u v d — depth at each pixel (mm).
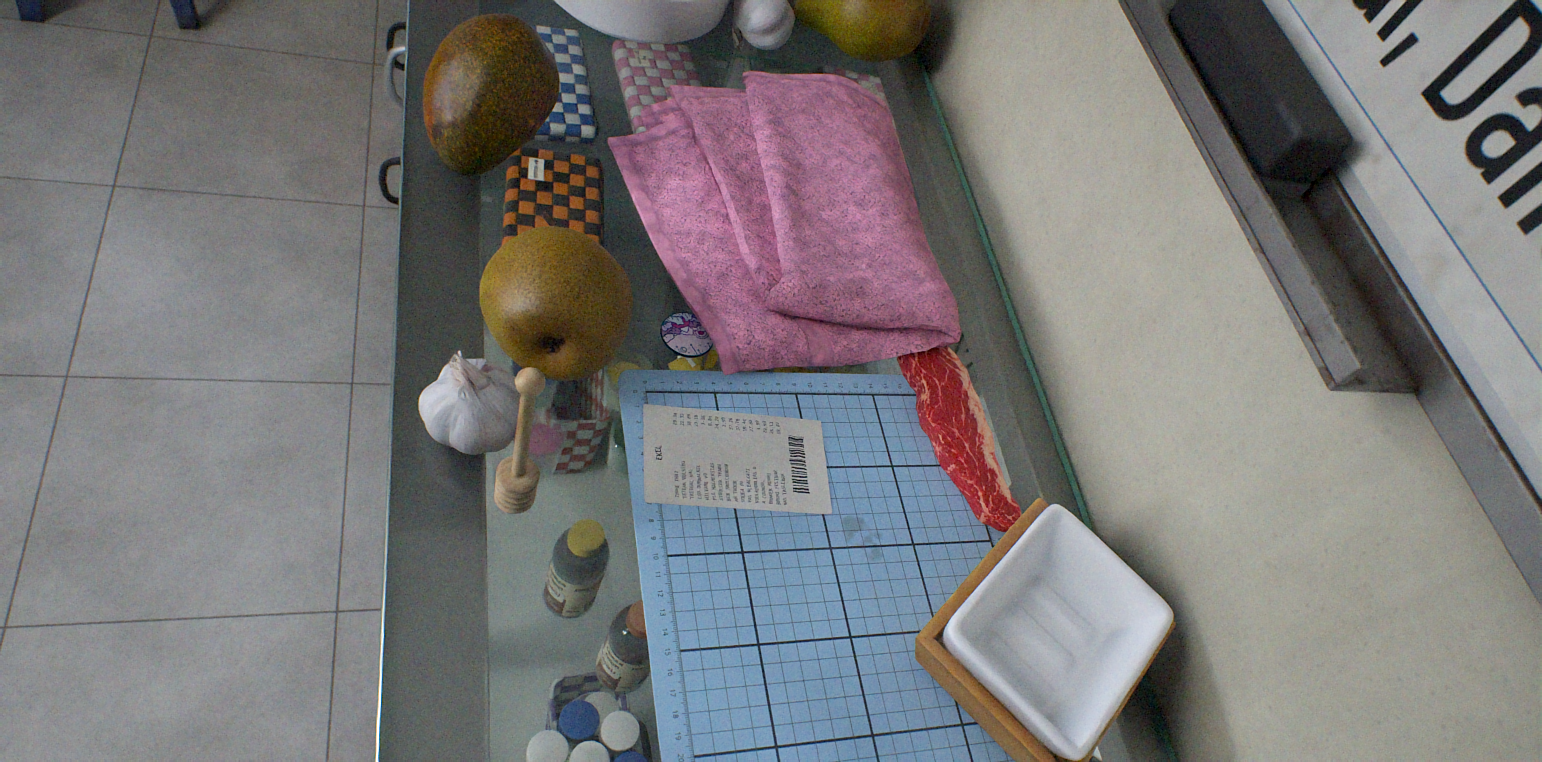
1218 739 493
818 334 576
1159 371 537
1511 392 347
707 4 686
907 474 561
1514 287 347
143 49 1844
